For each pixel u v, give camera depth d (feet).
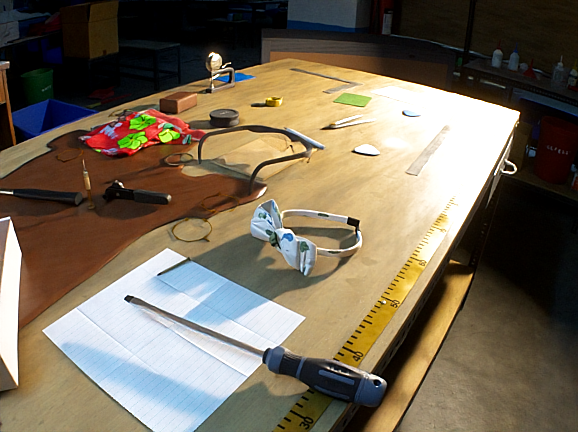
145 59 19.411
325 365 1.294
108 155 2.758
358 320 1.627
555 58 8.408
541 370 4.843
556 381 4.667
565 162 7.701
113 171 2.566
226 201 2.315
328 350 1.493
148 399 1.251
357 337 1.545
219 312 1.619
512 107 15.855
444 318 4.753
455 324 5.595
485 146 3.322
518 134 7.985
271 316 1.620
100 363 1.347
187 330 1.526
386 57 6.871
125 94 14.074
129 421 1.173
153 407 1.228
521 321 5.639
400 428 4.215
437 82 7.159
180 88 4.252
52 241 1.908
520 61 8.932
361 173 2.717
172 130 3.061
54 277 1.690
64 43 14.010
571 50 8.098
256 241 2.033
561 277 6.536
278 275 1.832
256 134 3.189
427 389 4.667
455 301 5.006
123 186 2.406
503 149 3.511
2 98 5.402
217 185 2.464
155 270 1.801
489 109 4.361
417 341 4.444
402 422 4.281
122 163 2.668
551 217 8.299
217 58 3.976
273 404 1.286
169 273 1.791
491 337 5.380
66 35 13.761
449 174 2.803
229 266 1.864
